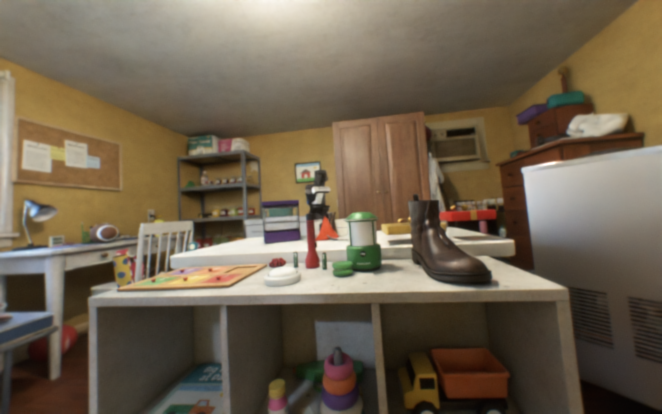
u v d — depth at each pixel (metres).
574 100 1.782
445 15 1.472
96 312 0.551
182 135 3.094
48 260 1.379
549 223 1.043
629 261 0.858
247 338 0.580
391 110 2.765
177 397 0.647
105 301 0.547
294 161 3.186
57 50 1.556
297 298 0.484
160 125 2.774
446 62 1.938
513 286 0.444
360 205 2.448
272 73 1.938
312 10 1.378
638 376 0.847
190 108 2.424
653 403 0.821
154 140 2.681
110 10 1.299
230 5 1.314
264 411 0.603
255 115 2.674
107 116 2.212
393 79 2.133
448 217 0.803
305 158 3.167
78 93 2.001
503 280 0.482
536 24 1.592
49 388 1.275
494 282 0.473
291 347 0.779
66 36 1.451
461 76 2.154
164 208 2.743
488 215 0.758
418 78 2.142
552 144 1.578
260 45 1.624
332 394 0.506
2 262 1.445
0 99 1.563
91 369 0.545
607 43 1.655
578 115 1.700
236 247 1.024
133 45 1.554
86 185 1.996
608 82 1.668
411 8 1.406
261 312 0.658
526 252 1.968
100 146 2.123
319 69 1.925
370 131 2.475
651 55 1.410
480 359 0.612
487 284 0.464
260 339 0.642
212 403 0.618
